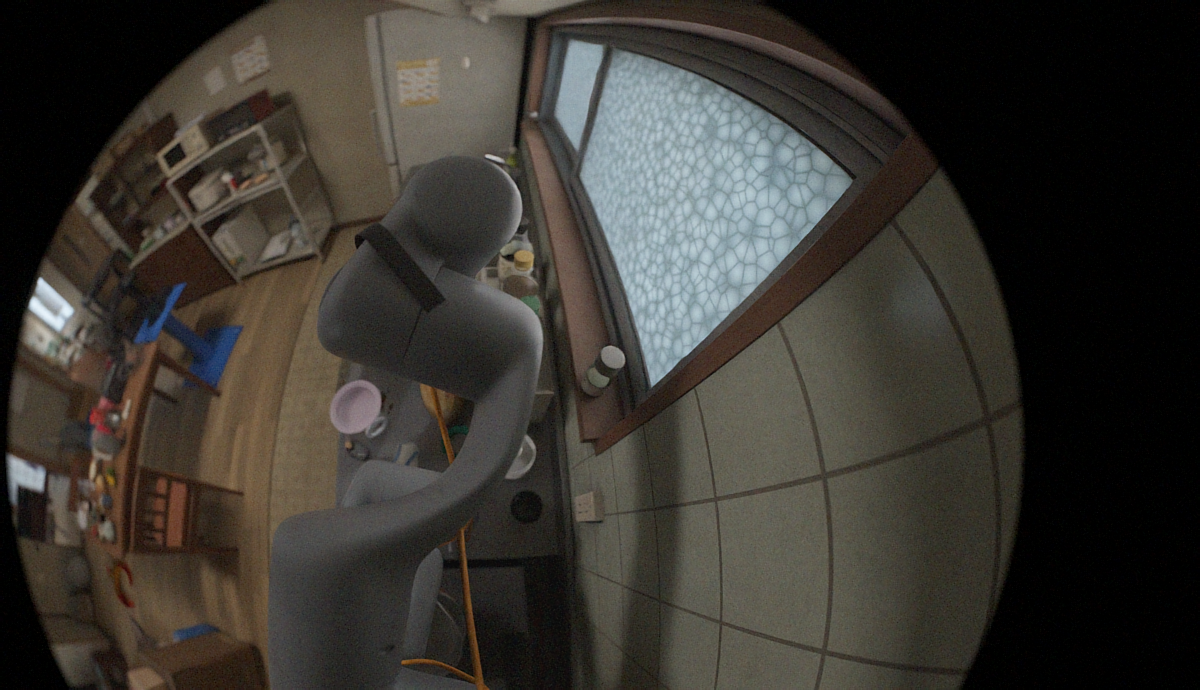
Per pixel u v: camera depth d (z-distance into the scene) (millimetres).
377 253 129
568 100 598
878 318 62
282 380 1553
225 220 1228
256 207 1401
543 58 513
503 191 138
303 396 1539
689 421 237
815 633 91
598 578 462
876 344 67
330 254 1851
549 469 731
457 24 366
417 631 285
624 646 343
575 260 564
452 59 550
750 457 166
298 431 1484
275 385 1540
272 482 1393
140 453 1268
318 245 1719
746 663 138
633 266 433
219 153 756
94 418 577
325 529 121
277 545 114
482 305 157
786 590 122
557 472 670
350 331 140
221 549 1117
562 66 528
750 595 152
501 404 171
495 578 655
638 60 196
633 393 471
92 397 1056
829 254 78
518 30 420
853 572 78
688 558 233
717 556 194
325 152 1208
